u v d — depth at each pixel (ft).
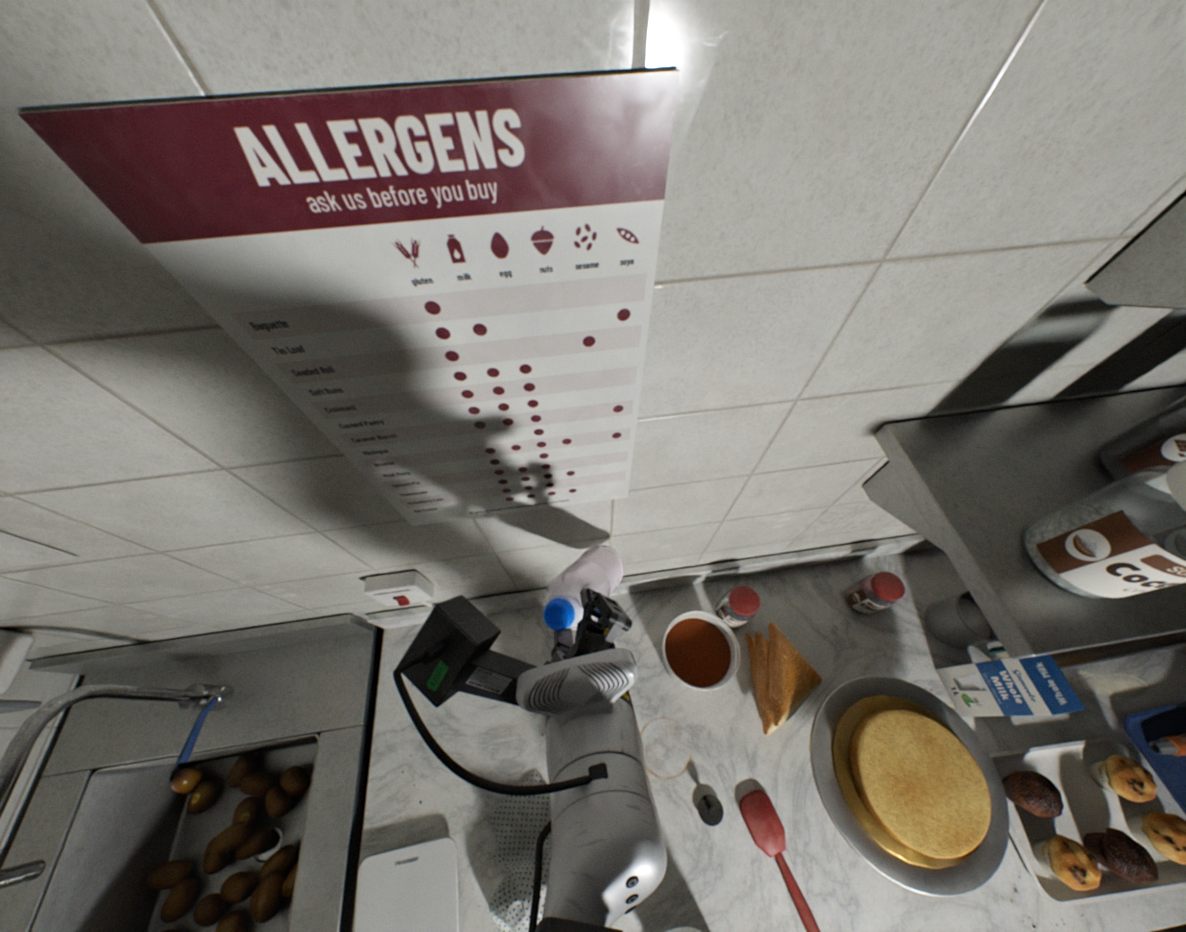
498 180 0.727
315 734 2.668
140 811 2.802
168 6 0.524
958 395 1.551
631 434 1.440
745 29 0.618
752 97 0.689
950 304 1.151
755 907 2.228
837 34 0.637
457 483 1.548
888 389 1.454
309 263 0.801
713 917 2.210
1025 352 1.386
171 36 0.545
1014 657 1.250
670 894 2.257
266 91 0.601
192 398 1.053
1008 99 0.745
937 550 3.247
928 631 2.940
